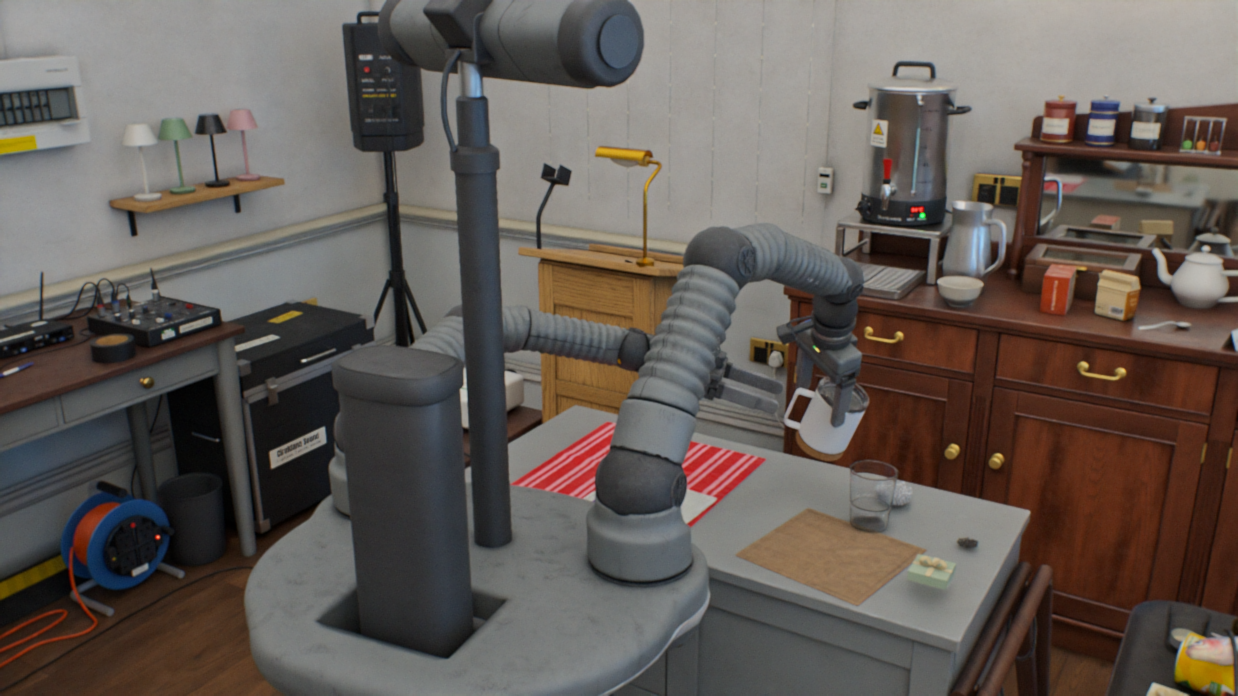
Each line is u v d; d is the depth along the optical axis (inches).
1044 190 122.78
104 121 135.20
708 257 54.86
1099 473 109.66
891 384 118.37
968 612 62.40
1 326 128.57
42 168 129.56
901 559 67.88
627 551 51.07
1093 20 117.55
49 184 130.60
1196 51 113.45
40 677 114.19
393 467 45.90
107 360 116.36
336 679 45.98
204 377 126.86
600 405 107.26
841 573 66.34
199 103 146.27
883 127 119.37
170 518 132.76
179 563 135.16
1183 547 107.24
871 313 117.16
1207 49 112.90
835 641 64.60
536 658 46.53
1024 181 119.03
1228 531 104.66
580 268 103.81
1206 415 102.90
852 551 68.83
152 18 138.42
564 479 78.71
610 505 51.56
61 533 138.47
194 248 149.39
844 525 72.03
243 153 153.70
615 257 108.29
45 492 135.69
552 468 80.45
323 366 144.85
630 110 150.30
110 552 123.99
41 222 130.55
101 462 142.18
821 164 138.06
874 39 130.19
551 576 52.72
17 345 118.70
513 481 78.52
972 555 68.41
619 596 51.01
